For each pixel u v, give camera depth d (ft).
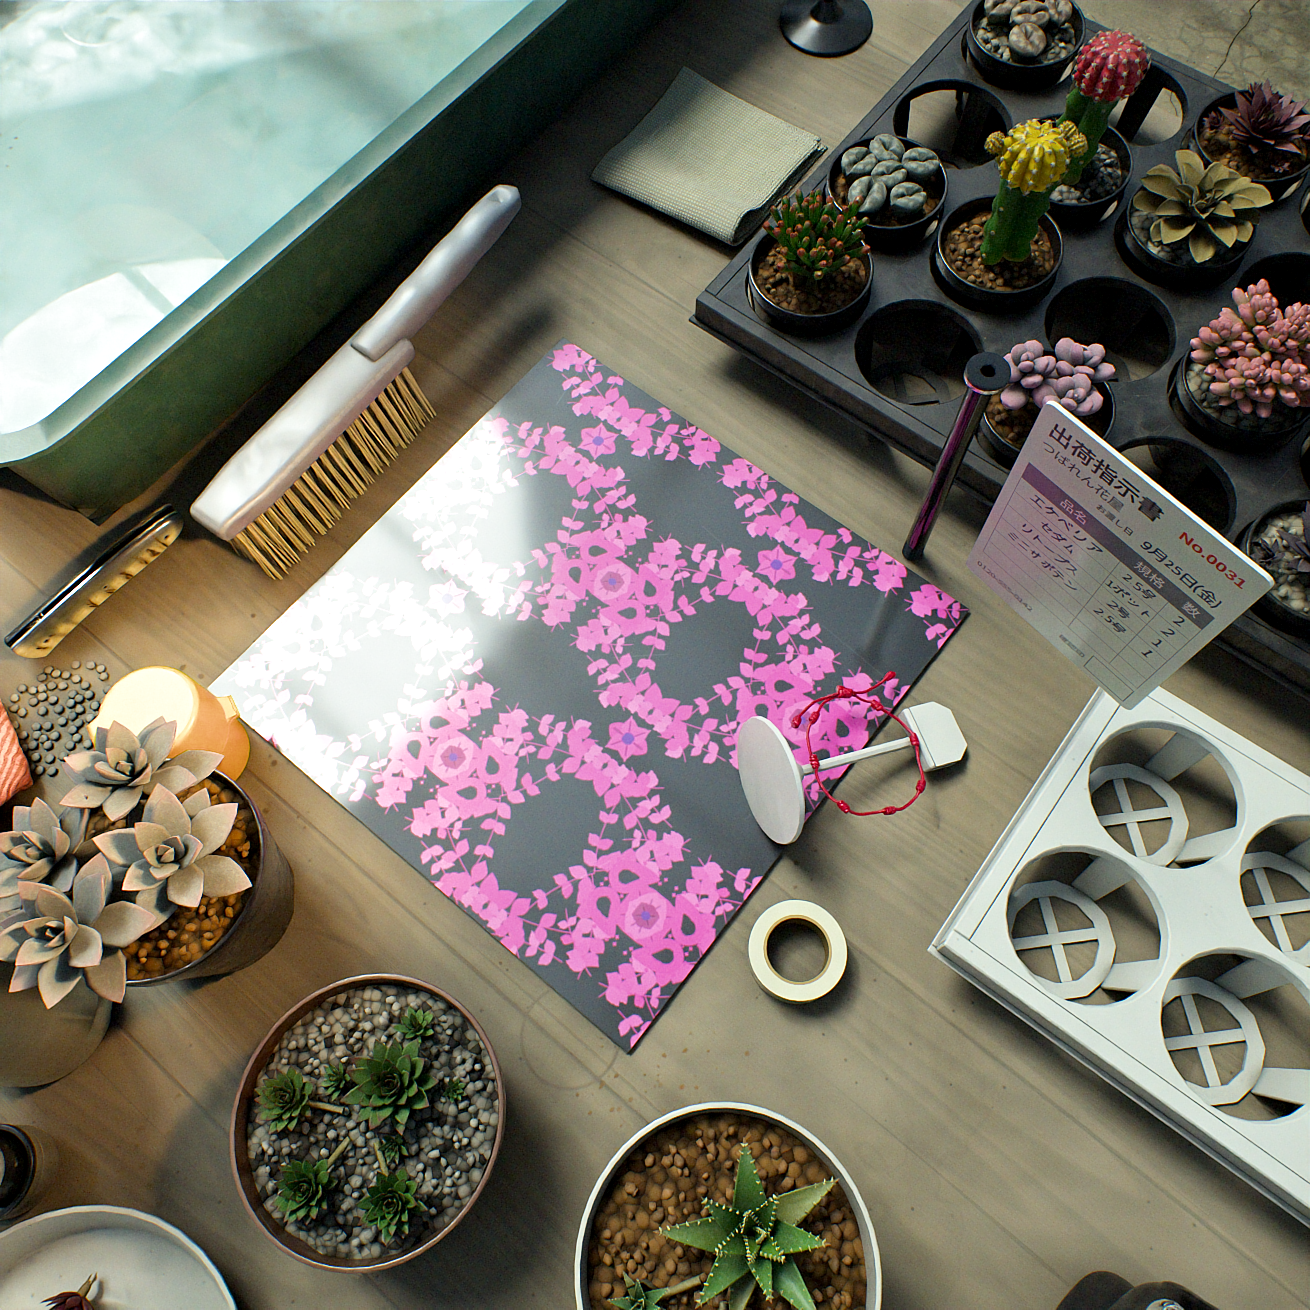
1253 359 1.982
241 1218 1.815
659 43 2.773
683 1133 1.556
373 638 2.179
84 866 1.533
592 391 2.383
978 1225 1.787
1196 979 1.912
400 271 2.529
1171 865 1.991
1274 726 2.083
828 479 2.302
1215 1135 1.673
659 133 2.631
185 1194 1.831
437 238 2.562
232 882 1.580
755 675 2.132
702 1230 1.462
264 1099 1.633
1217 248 2.247
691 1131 1.555
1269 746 2.069
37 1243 1.791
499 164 2.594
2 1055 1.654
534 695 2.127
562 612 2.190
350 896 2.003
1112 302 2.416
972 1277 1.761
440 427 2.371
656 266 2.518
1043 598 1.744
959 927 1.792
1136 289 2.266
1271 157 2.320
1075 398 1.974
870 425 2.212
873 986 1.925
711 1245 1.458
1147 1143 1.826
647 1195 1.525
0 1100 1.892
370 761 2.085
